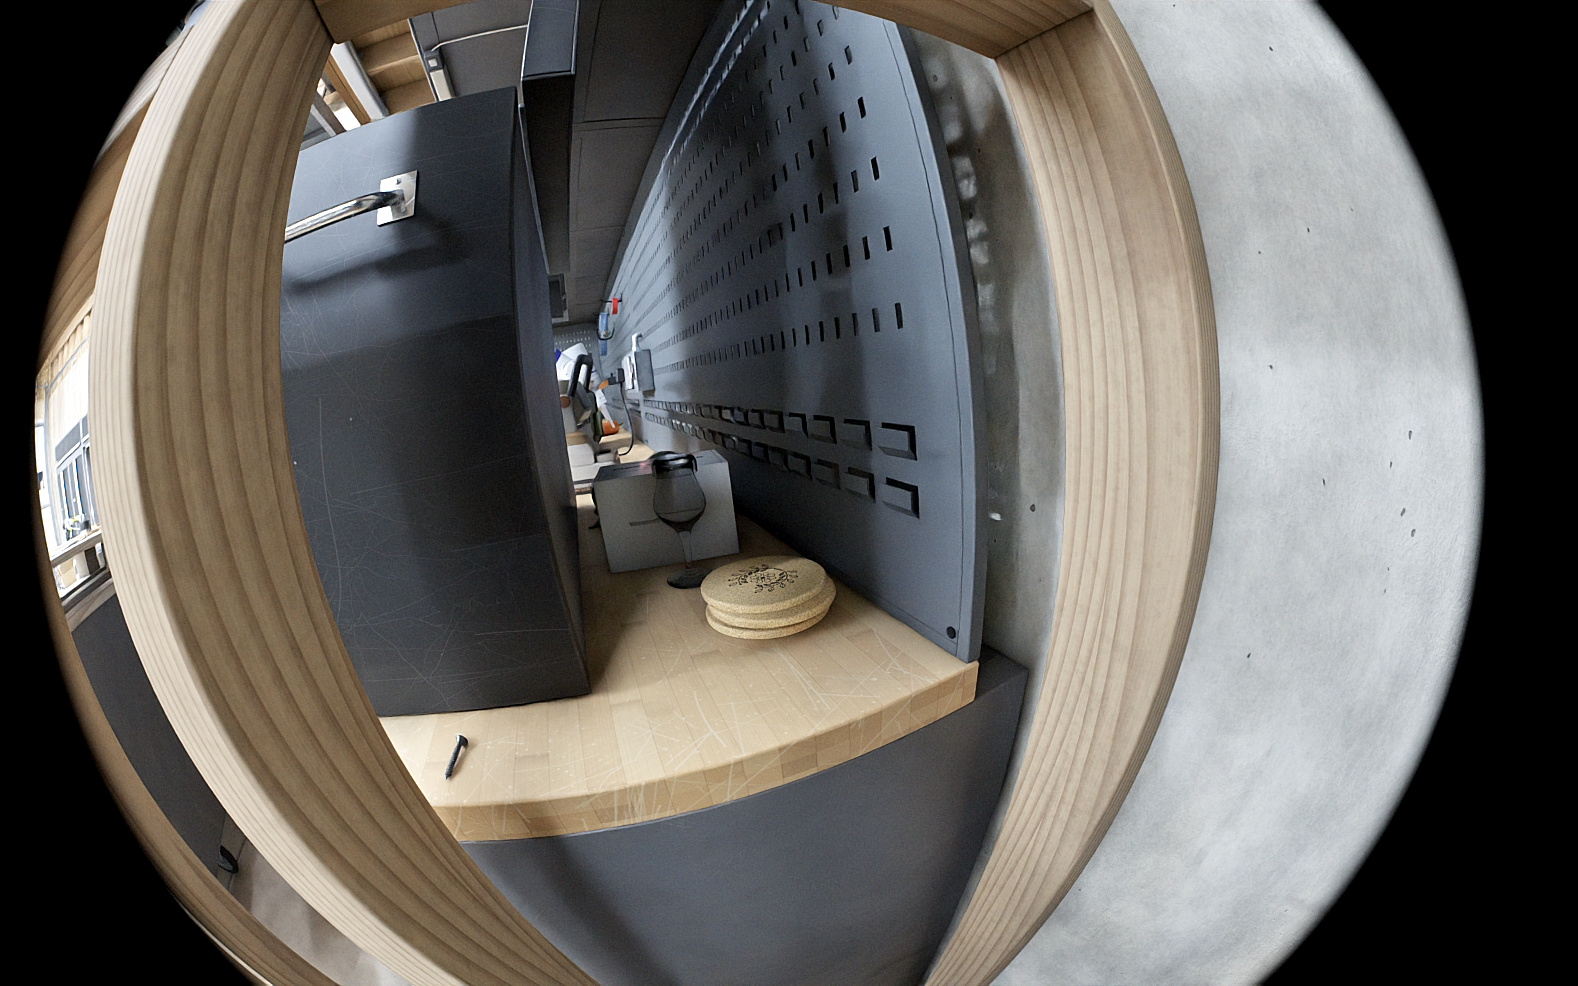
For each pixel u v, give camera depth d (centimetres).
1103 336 19.7
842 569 42.7
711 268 63.0
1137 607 19.4
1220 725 15.2
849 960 32.9
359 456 22.2
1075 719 23.3
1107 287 18.7
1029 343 28.7
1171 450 17.0
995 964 25.9
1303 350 10.7
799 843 25.7
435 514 24.4
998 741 31.0
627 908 22.2
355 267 20.4
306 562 11.6
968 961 30.3
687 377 85.9
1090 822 20.5
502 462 25.5
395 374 22.5
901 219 26.6
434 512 24.3
